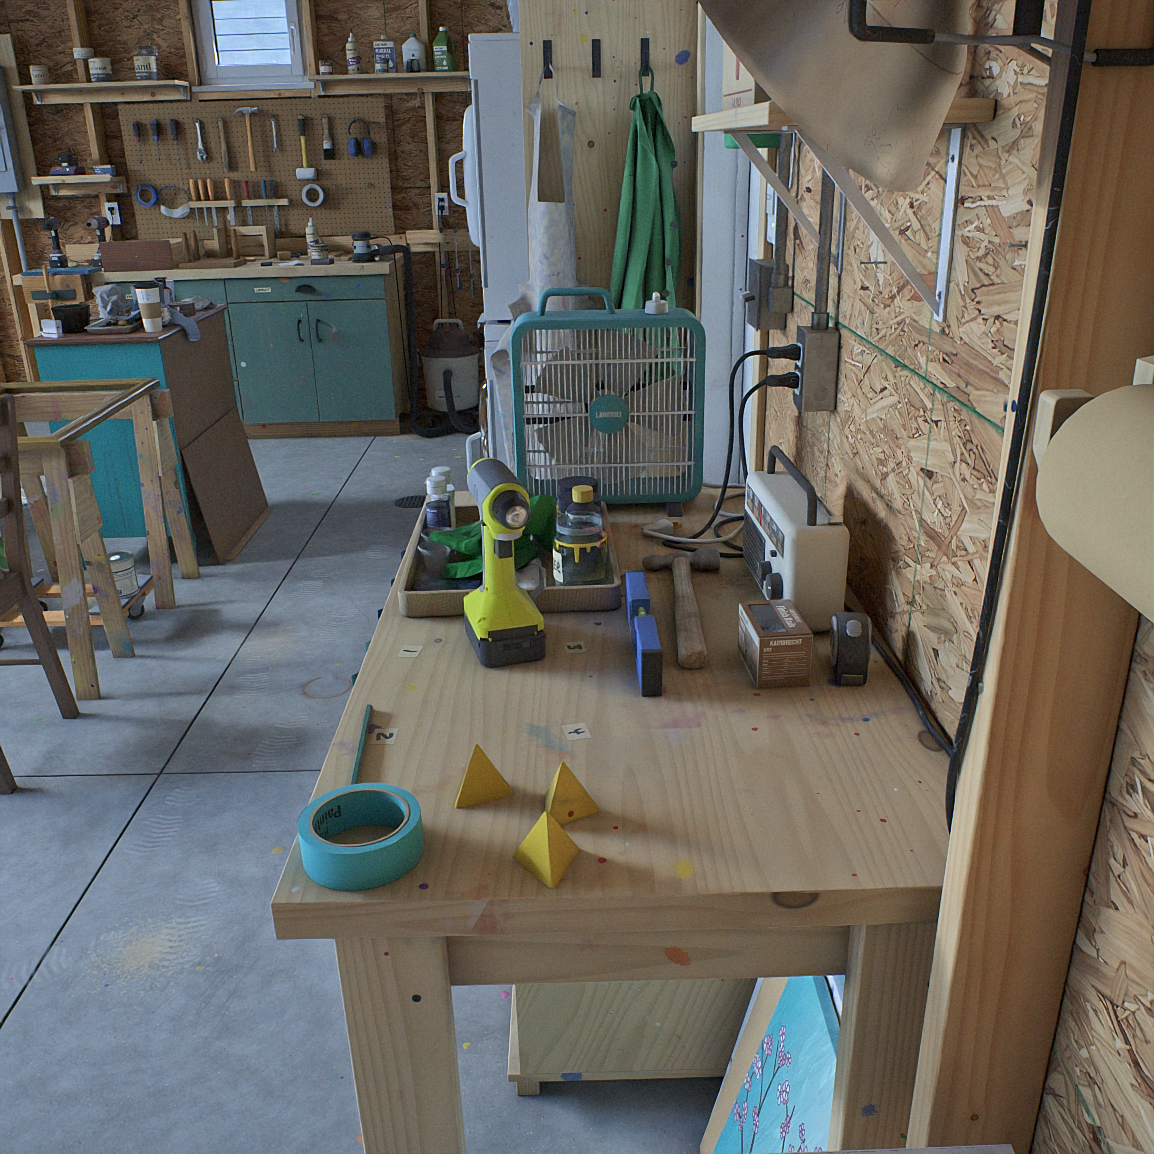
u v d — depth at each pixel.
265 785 2.598
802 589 1.209
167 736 2.825
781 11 0.530
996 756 0.704
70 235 5.997
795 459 1.701
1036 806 0.720
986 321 0.905
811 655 1.115
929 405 1.057
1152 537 0.415
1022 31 0.552
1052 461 0.503
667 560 1.428
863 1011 0.915
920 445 1.088
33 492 3.680
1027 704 0.690
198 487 3.909
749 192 2.715
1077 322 0.597
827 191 1.347
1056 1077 0.800
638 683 1.144
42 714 2.949
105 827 2.446
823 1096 1.182
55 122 5.771
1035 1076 0.815
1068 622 0.668
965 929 0.759
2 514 2.660
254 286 5.348
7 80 5.543
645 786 0.961
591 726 1.062
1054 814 0.723
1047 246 0.575
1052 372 0.607
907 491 1.134
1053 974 0.777
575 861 0.862
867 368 1.275
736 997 1.632
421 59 5.469
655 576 1.423
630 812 0.924
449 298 6.163
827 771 0.977
